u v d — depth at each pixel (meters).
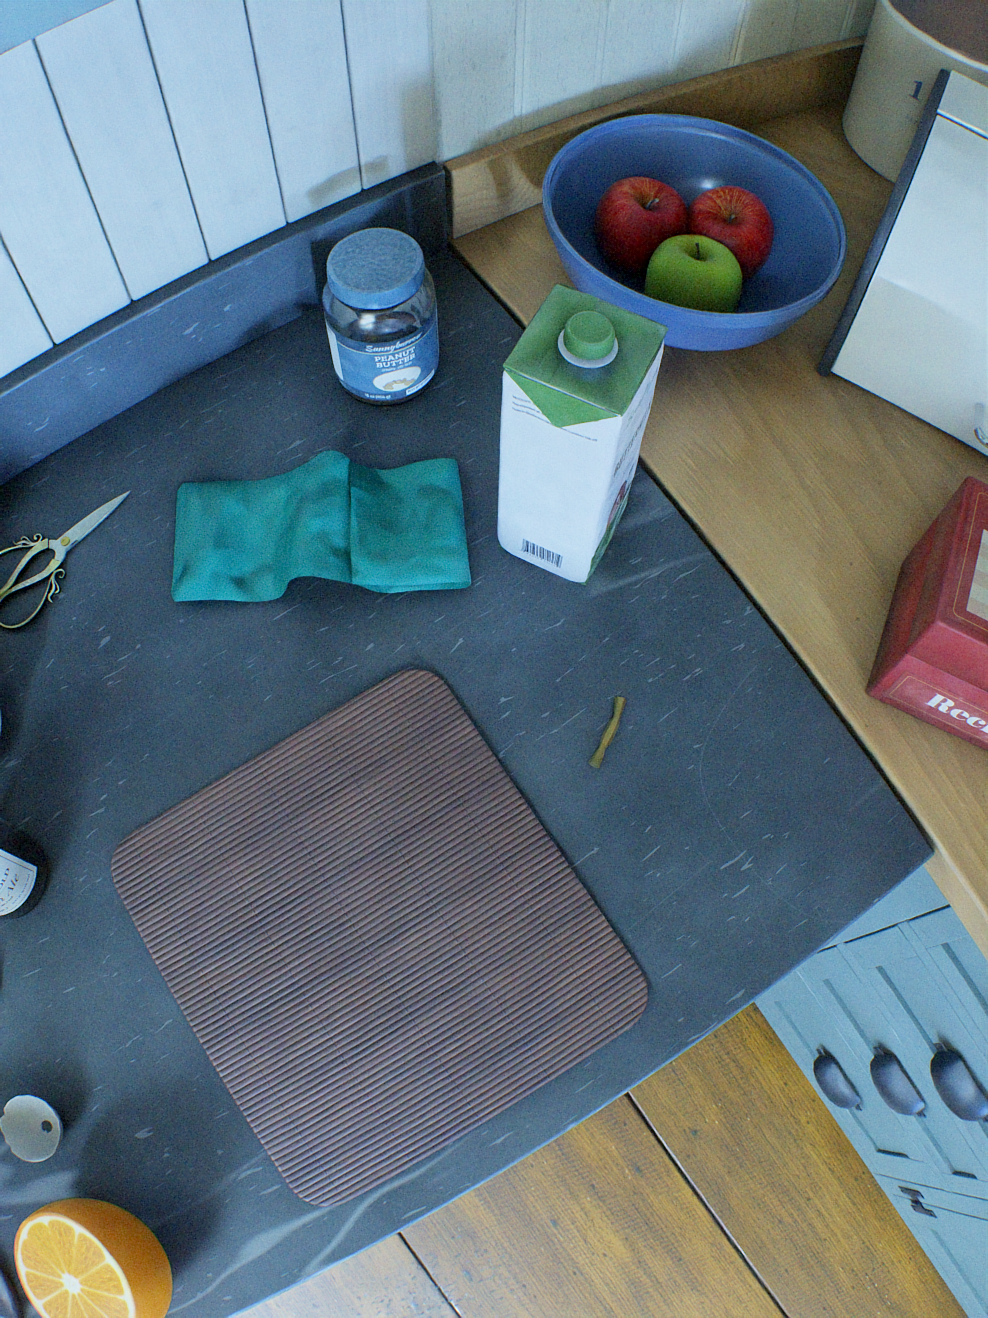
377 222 0.732
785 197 0.748
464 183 0.753
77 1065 0.567
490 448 0.728
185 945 0.595
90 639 0.675
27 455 0.716
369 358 0.684
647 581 0.688
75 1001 0.583
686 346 0.707
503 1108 0.559
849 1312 1.240
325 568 0.659
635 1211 1.324
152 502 0.715
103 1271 0.450
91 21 0.456
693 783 0.636
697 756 0.642
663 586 0.687
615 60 0.733
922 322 0.672
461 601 0.683
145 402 0.749
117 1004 0.583
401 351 0.682
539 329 0.520
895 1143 1.107
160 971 0.588
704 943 0.598
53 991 0.585
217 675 0.664
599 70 0.736
